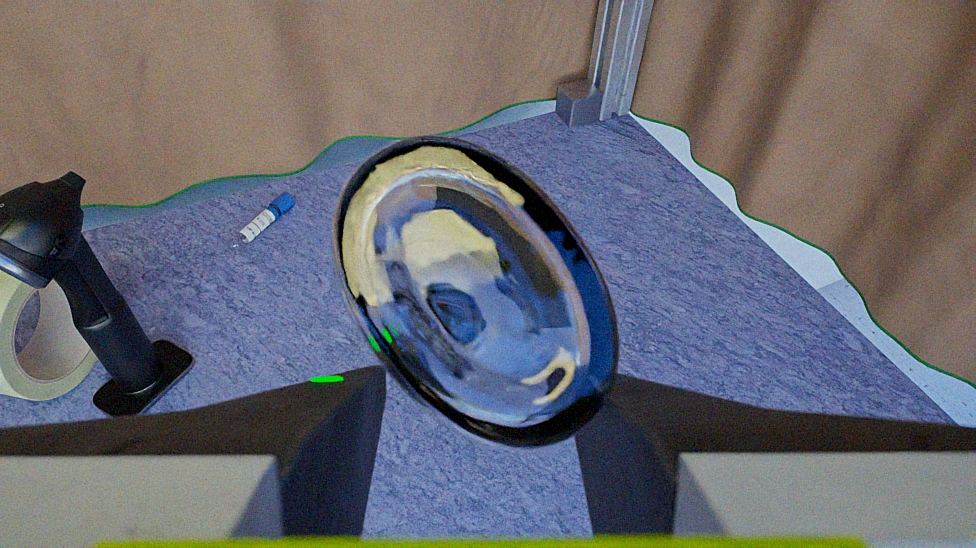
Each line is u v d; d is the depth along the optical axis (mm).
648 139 715
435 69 652
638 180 667
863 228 547
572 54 725
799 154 565
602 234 612
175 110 585
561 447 463
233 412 71
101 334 421
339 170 668
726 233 616
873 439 60
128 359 448
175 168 619
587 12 692
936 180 468
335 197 640
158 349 504
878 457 52
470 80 682
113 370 450
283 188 647
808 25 507
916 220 490
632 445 67
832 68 508
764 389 499
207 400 483
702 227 621
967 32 427
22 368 475
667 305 554
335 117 677
